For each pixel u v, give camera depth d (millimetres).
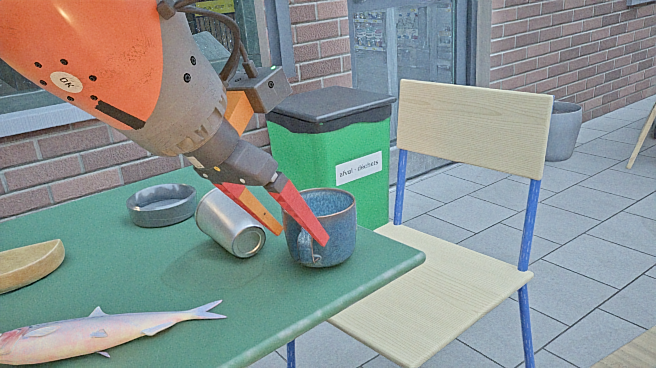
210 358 548
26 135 1684
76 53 406
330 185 1927
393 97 1983
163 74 451
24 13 387
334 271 685
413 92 1292
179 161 2002
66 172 1778
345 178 1960
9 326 631
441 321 1018
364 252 725
